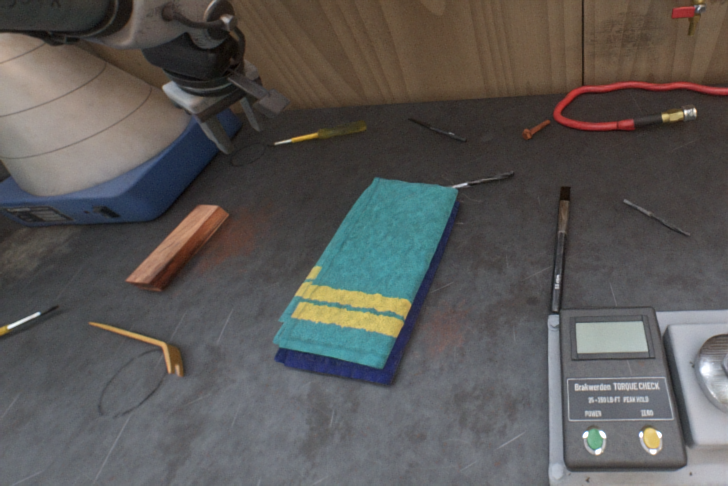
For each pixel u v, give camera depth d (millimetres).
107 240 582
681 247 497
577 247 509
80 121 545
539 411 378
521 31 696
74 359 452
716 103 708
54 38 251
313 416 390
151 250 561
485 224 548
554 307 440
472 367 412
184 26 315
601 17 676
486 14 672
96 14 246
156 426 394
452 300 469
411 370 414
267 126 766
